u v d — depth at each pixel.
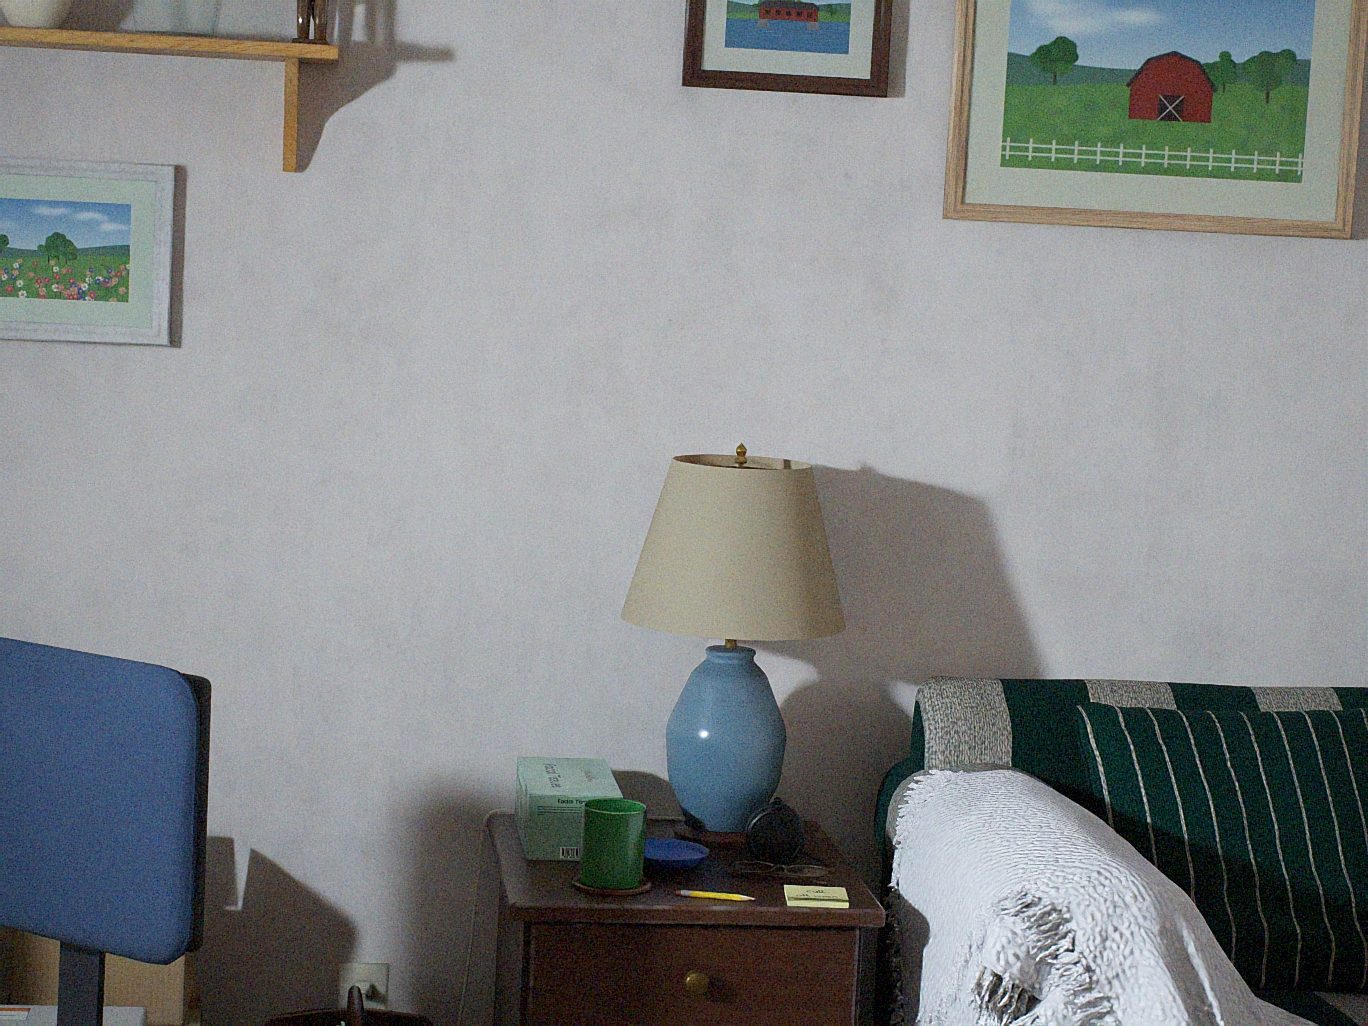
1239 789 3.654
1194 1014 3.109
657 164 3.800
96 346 3.735
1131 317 3.907
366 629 3.824
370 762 3.845
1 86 3.681
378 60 3.738
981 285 3.875
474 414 3.808
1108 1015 3.108
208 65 3.711
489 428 3.813
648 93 3.787
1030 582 3.932
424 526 3.817
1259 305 3.927
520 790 3.727
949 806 3.553
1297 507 3.968
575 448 3.831
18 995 3.579
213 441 3.769
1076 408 3.912
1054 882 3.149
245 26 3.711
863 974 3.968
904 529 3.901
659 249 3.814
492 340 3.800
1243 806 3.636
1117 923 3.121
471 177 3.771
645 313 3.821
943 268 3.865
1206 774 3.671
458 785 3.864
